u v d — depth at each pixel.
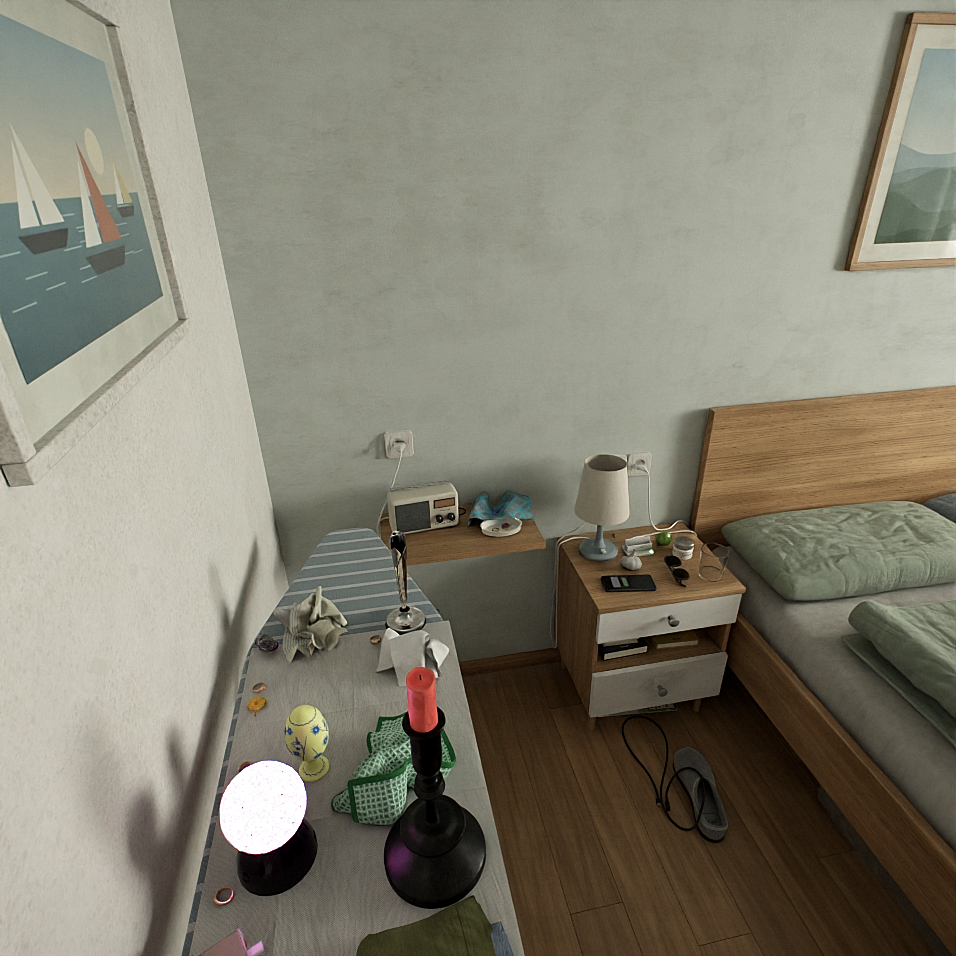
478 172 1.498
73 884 0.570
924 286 1.887
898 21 1.529
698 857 1.629
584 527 2.052
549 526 2.022
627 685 1.863
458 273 1.597
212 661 1.063
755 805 1.758
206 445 1.168
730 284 1.759
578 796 1.793
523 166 1.511
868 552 1.807
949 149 1.696
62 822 0.562
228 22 1.276
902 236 1.787
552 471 1.928
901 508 2.041
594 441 1.908
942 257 1.845
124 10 0.964
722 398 1.928
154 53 1.100
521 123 1.468
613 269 1.673
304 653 1.092
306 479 1.777
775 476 2.056
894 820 1.350
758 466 2.023
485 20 1.361
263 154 1.394
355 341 1.625
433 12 1.336
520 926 1.487
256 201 1.433
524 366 1.750
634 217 1.620
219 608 1.140
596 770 1.870
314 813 0.828
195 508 1.059
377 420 1.737
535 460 1.898
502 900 0.725
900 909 1.506
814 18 1.488
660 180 1.590
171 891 0.789
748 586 1.921
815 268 1.789
